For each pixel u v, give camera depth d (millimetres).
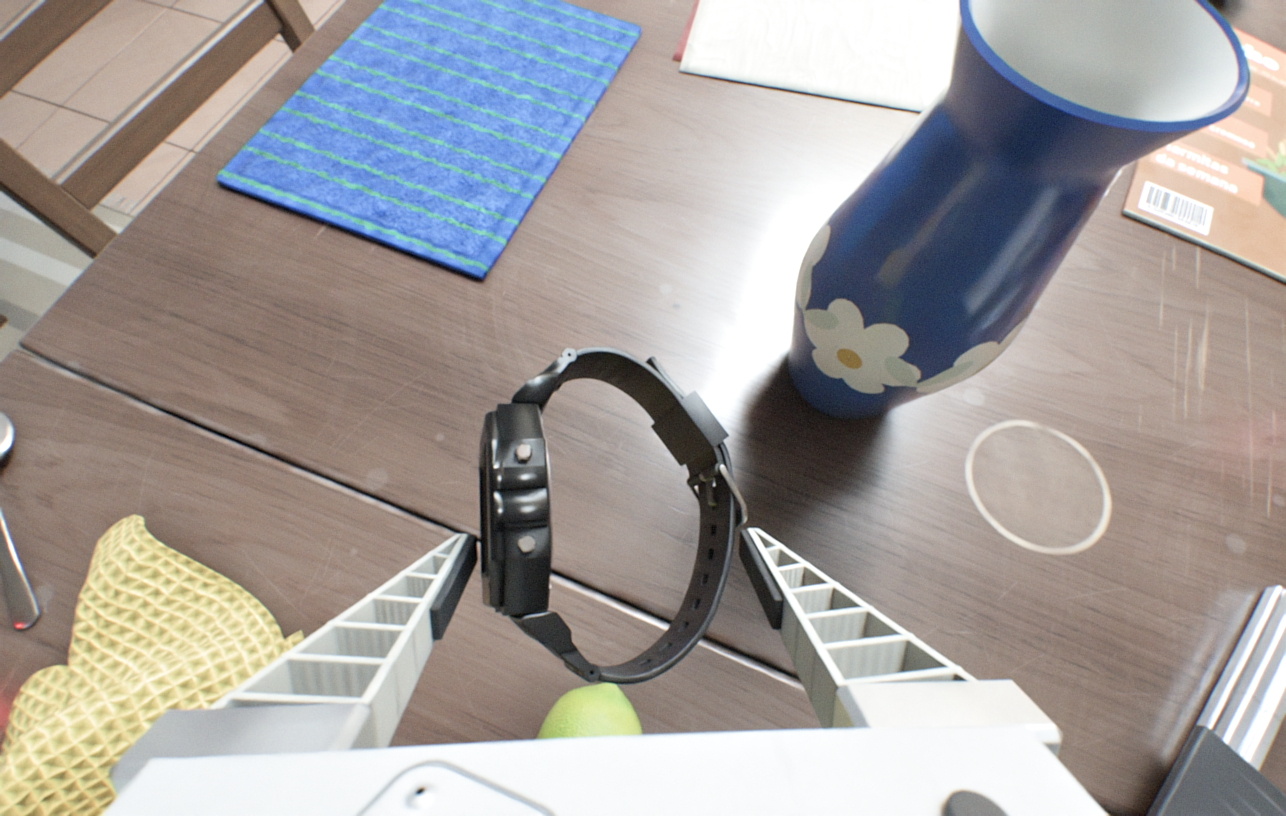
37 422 322
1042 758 65
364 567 295
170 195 386
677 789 60
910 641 102
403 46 441
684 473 318
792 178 406
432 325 352
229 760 63
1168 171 409
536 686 275
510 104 421
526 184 391
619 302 362
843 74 445
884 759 64
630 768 63
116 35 1568
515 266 371
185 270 363
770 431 329
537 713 270
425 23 452
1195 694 280
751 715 272
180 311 351
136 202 1338
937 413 336
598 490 313
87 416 324
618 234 383
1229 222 393
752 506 311
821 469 321
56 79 1500
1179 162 413
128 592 269
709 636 287
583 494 312
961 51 160
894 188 204
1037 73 196
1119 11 176
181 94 643
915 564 301
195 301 355
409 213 379
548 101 423
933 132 187
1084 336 359
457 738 266
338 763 63
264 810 58
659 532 305
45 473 310
